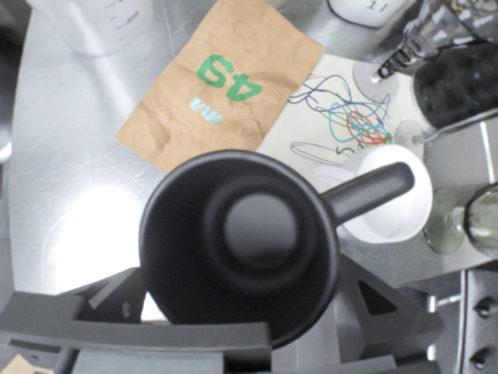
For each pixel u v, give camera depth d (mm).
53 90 269
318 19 319
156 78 285
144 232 118
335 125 306
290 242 171
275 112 288
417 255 306
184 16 296
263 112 290
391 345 86
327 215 100
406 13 342
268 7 273
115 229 266
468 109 256
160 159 274
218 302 146
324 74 311
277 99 284
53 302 76
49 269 252
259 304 149
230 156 107
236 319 134
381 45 328
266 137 294
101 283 106
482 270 448
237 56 289
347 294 104
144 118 276
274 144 295
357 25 326
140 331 68
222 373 61
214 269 169
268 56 298
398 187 97
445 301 509
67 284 254
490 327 412
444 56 265
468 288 480
